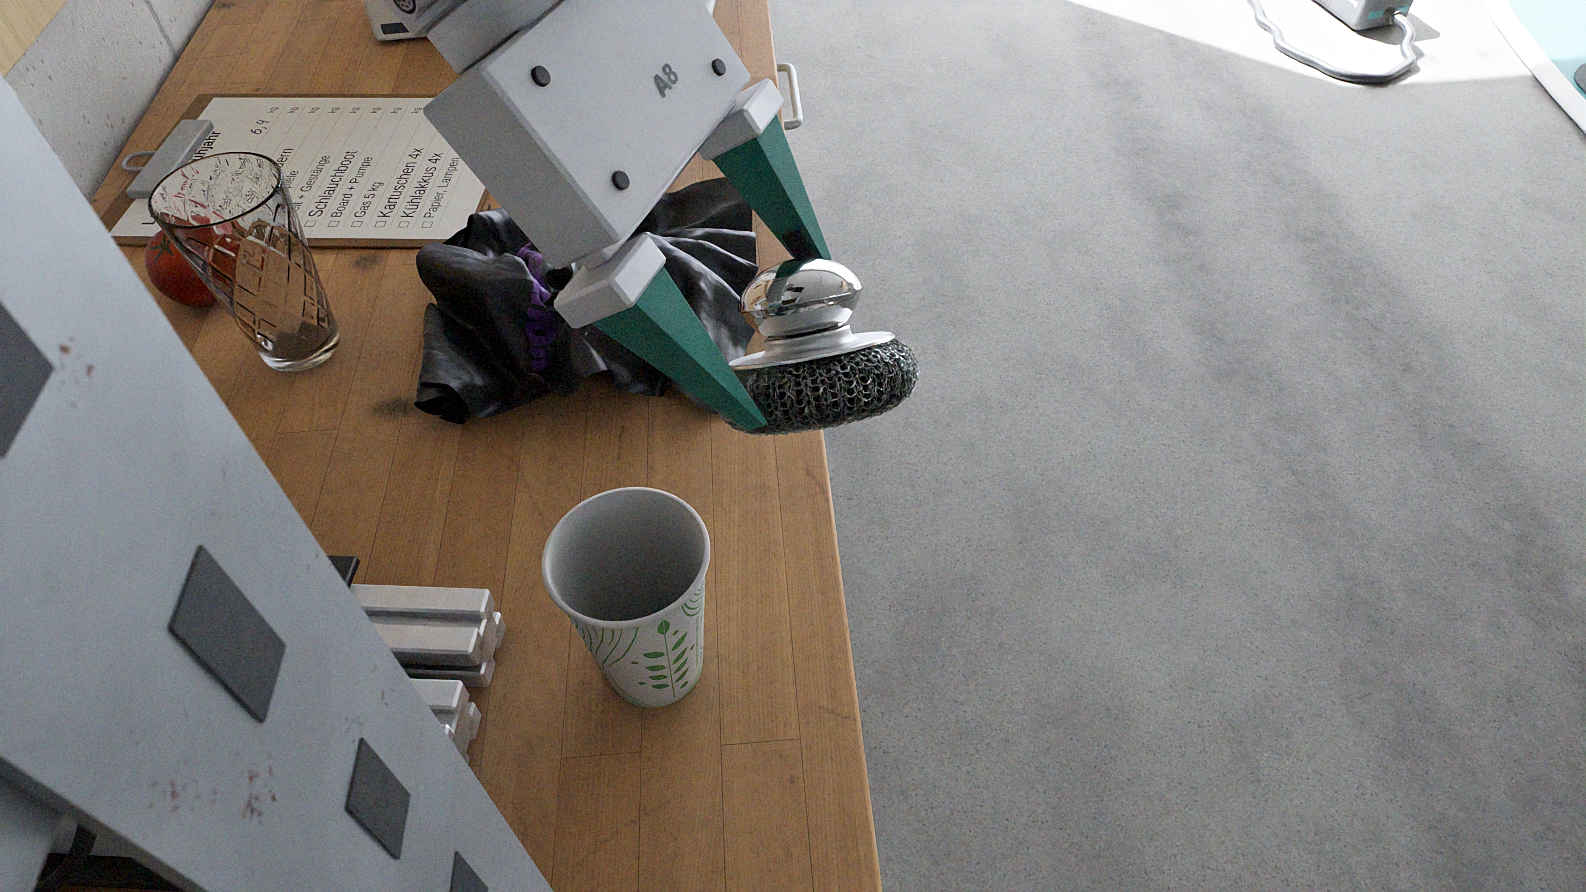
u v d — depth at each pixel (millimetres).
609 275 314
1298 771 1375
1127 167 2285
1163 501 1676
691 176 855
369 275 782
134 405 77
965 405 1827
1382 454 1728
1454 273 2023
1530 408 1786
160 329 81
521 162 306
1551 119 2363
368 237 807
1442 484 1683
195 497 84
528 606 585
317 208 834
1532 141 2308
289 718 97
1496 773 1366
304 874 98
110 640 72
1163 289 2015
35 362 66
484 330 701
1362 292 1994
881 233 2154
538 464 654
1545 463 1706
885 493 1702
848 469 1738
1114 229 2142
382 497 640
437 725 139
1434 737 1401
